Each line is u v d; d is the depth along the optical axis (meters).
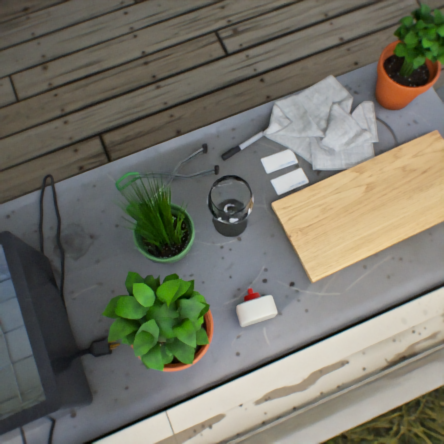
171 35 2.104
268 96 2.000
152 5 2.155
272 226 1.052
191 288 0.794
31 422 0.757
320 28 2.104
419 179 1.060
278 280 1.015
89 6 2.159
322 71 2.036
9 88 2.033
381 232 1.024
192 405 0.898
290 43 2.082
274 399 0.899
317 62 2.050
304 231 1.028
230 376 0.957
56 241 1.049
